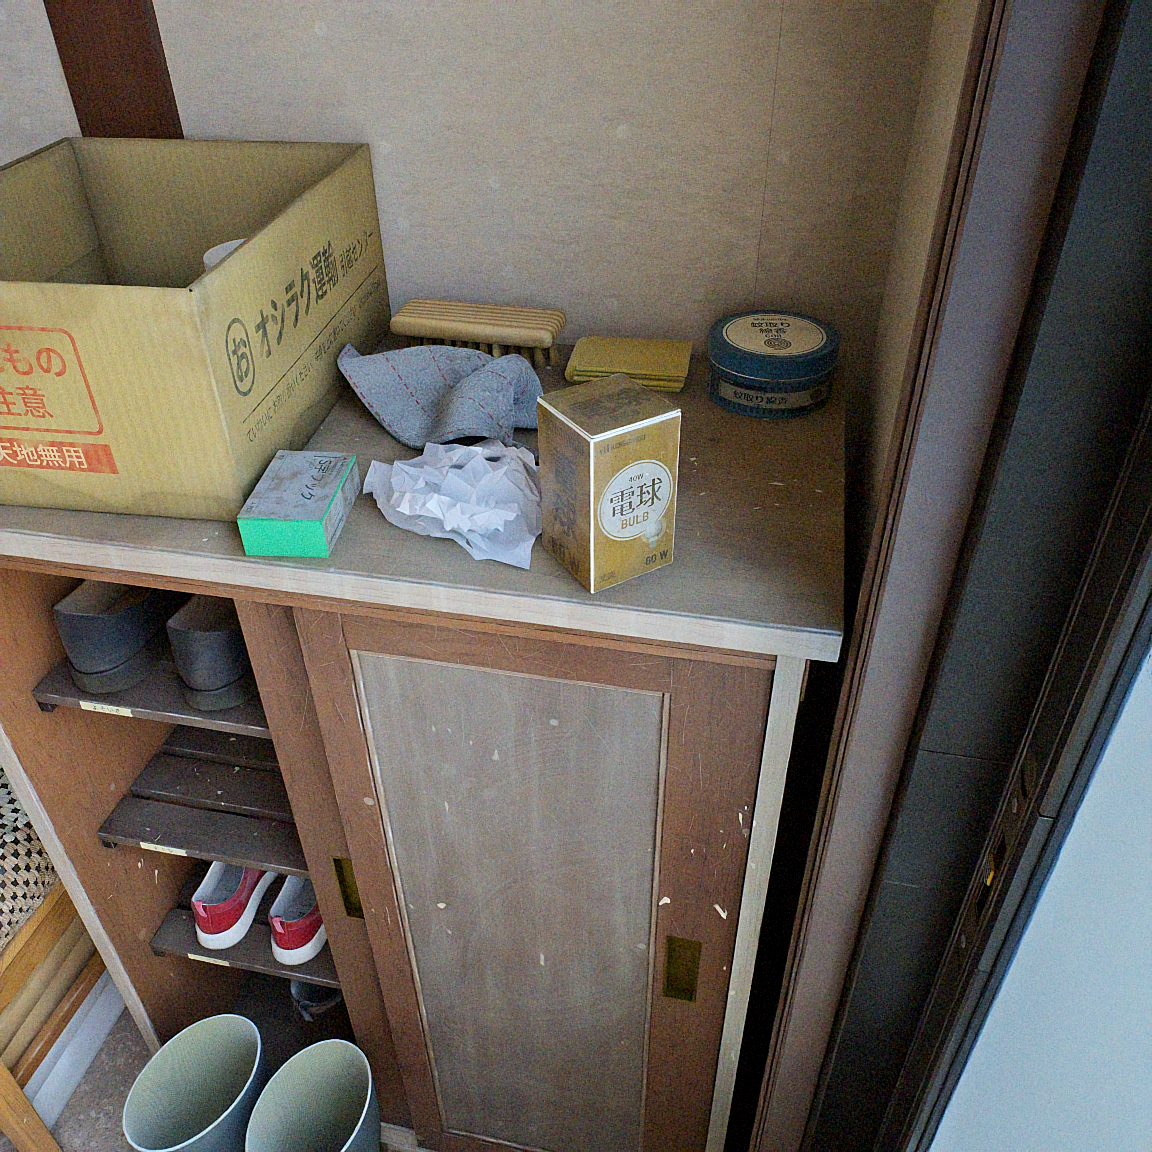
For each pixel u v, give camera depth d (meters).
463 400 0.733
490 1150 1.166
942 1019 0.652
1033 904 0.538
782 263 0.869
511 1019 0.991
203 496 0.680
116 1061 1.381
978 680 0.534
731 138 0.818
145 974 1.134
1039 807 0.502
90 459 0.676
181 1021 1.225
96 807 1.010
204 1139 0.990
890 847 0.629
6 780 1.188
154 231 0.935
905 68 0.762
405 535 0.676
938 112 0.639
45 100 0.928
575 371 0.847
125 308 0.603
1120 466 0.447
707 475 0.732
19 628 0.874
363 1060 1.057
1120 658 0.436
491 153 0.867
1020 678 0.527
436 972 0.969
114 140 0.889
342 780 0.810
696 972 0.860
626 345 0.876
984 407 0.467
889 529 0.521
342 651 0.720
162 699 0.885
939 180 0.595
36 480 0.694
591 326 0.942
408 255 0.940
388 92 0.856
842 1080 0.796
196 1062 1.111
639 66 0.801
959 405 0.469
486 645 0.685
